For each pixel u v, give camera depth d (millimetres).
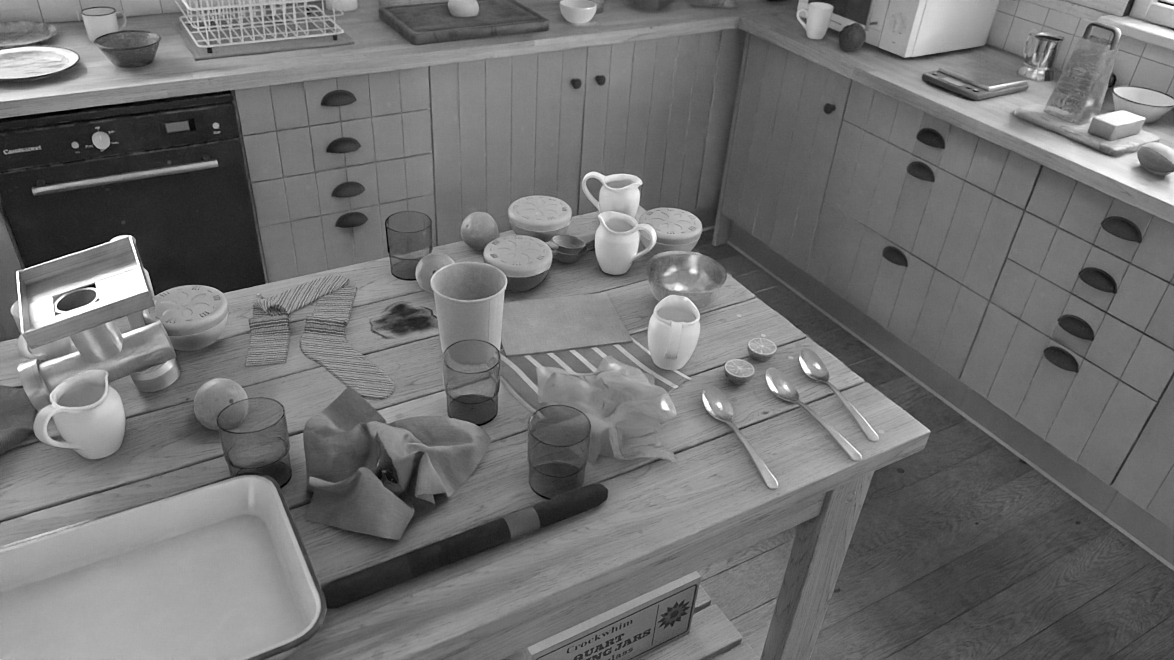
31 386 1159
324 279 1515
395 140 2664
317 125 2519
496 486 1140
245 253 2600
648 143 3172
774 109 3048
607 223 1591
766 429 1263
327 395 1271
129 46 2351
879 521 2353
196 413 1164
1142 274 2086
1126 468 2244
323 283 1501
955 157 2457
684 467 1189
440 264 1466
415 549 1050
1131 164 2129
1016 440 2593
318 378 1301
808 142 2944
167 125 2296
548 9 2965
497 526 1045
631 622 1648
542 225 1595
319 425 1120
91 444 1111
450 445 1170
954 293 2576
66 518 1057
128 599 966
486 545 1036
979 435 2670
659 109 3115
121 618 945
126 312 1116
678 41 3002
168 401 1241
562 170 3041
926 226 2604
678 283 1554
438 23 2655
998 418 2630
